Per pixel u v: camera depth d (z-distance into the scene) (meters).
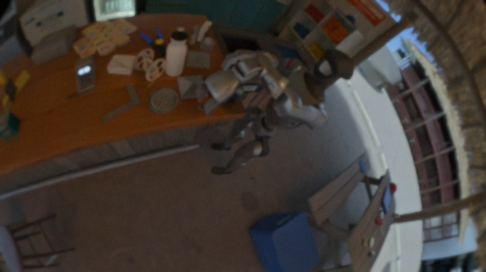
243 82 0.406
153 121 0.461
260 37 1.091
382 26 1.345
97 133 0.356
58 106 0.283
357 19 1.636
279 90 0.394
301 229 1.149
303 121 0.470
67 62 0.318
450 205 0.821
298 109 0.412
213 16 1.912
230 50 1.157
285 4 1.980
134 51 0.497
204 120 0.561
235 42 1.088
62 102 0.295
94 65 0.385
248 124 1.045
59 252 0.391
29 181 0.437
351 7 1.609
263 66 0.395
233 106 0.624
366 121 3.751
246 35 1.015
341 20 1.789
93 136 0.346
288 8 2.601
